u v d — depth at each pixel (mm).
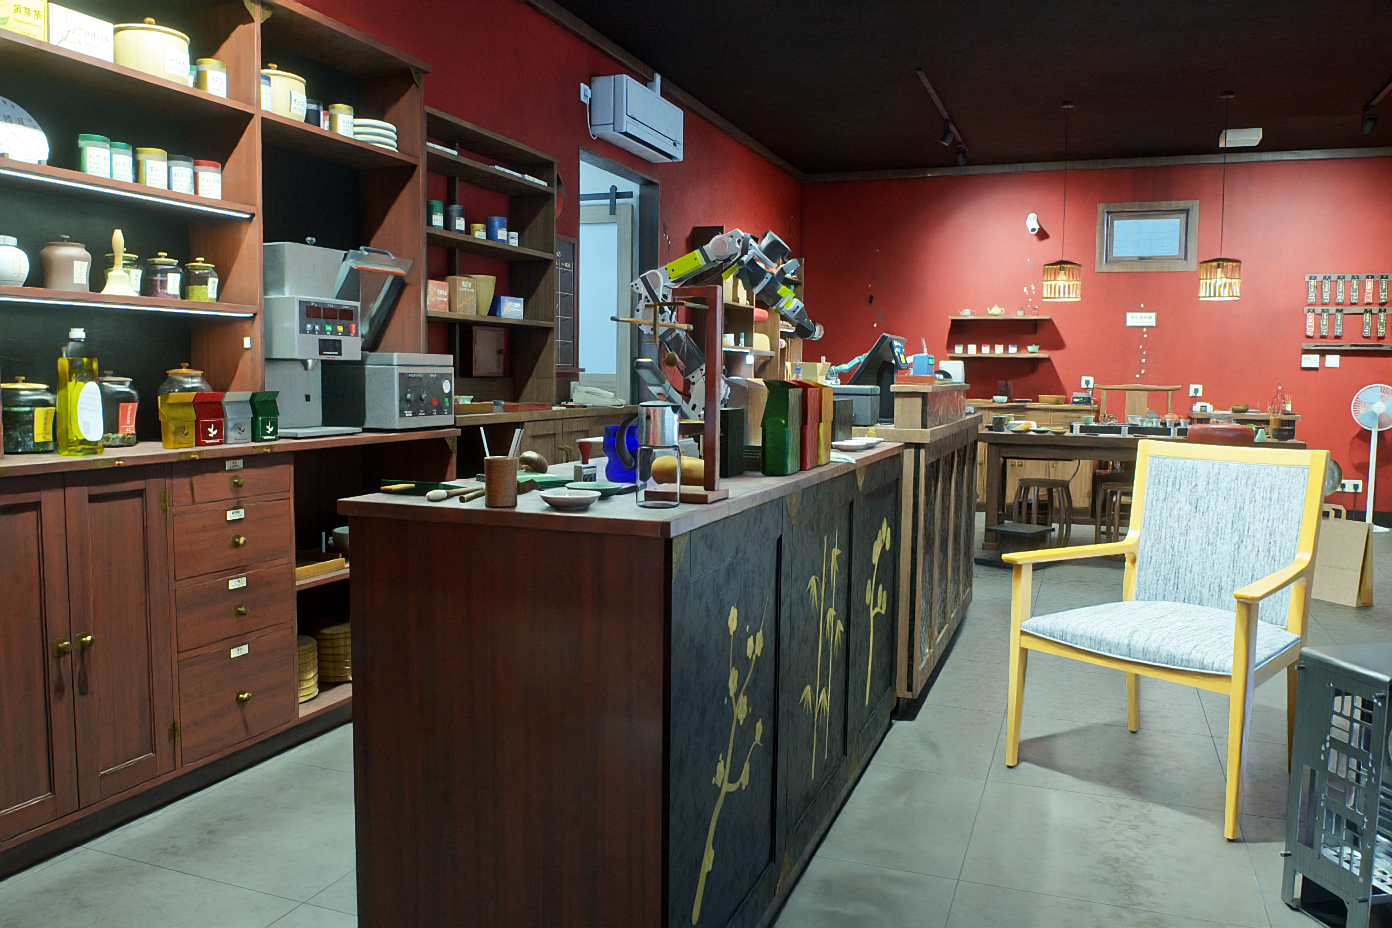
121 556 2384
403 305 3637
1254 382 7902
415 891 1633
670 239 6355
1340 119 6718
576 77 5149
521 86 4670
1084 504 8037
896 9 4878
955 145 7756
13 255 2311
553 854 1539
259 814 2505
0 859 2152
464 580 1558
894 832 2459
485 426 4183
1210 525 2943
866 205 8838
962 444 4066
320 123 3223
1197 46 5317
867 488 2659
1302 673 2072
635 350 6278
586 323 6305
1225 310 7936
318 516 3543
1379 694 1873
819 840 2401
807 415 2166
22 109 2395
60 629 2236
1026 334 8462
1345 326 7658
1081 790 2716
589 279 6277
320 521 3554
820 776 2342
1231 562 2887
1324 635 4388
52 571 2214
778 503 1912
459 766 1586
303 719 2962
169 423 2557
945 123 6891
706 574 1589
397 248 3629
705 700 1608
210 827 2427
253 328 2922
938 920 2057
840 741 2521
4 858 2160
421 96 3560
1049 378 8425
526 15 4682
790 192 8729
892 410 3610
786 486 1949
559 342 5075
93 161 2466
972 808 2599
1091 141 7534
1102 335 8260
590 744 1503
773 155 8091
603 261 6236
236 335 2945
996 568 5884
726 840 1733
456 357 4219
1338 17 4825
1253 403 7915
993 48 5434
